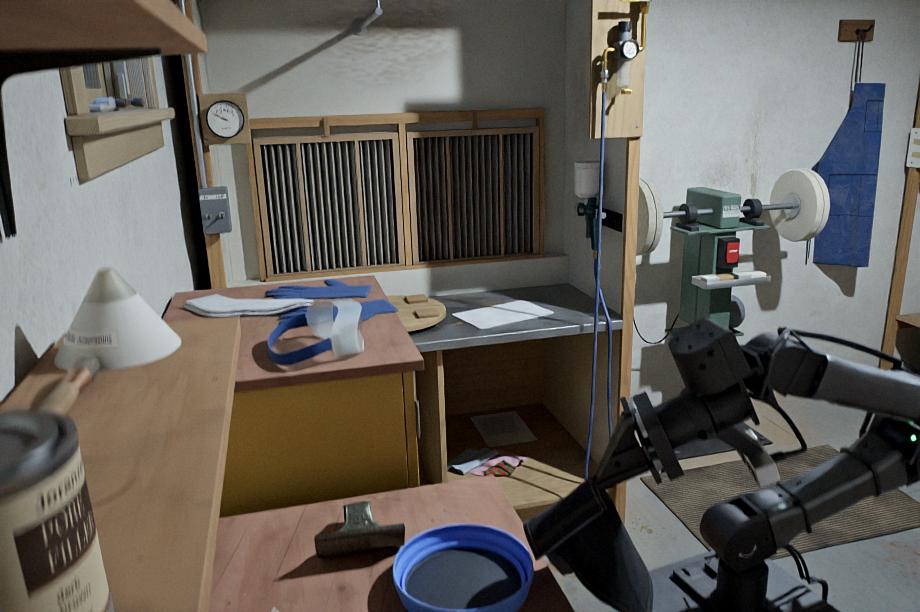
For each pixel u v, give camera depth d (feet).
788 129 10.718
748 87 10.364
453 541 3.298
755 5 10.050
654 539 8.207
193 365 2.254
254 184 8.041
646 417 2.719
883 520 8.363
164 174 5.553
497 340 7.429
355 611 2.917
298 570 3.180
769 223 11.078
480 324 7.707
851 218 11.007
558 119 8.886
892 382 2.810
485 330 7.551
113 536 1.375
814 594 3.131
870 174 10.687
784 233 10.103
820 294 11.696
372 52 8.118
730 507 2.964
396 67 8.229
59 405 1.869
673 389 11.456
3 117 2.322
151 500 1.496
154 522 1.417
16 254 2.321
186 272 6.233
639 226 9.102
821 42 10.468
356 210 8.453
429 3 8.131
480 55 8.433
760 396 2.650
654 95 10.028
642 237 9.047
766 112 10.547
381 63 8.175
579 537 2.938
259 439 3.762
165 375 2.179
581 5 8.117
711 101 10.274
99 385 2.115
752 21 10.103
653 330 11.062
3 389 2.110
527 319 7.874
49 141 2.779
